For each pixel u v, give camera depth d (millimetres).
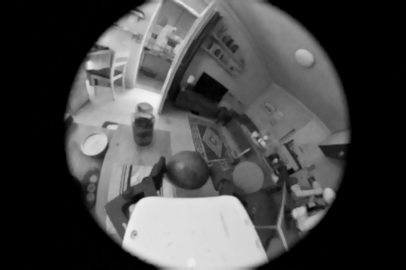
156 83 2168
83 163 95
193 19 1316
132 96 1269
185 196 840
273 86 2408
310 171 1234
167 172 108
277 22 438
